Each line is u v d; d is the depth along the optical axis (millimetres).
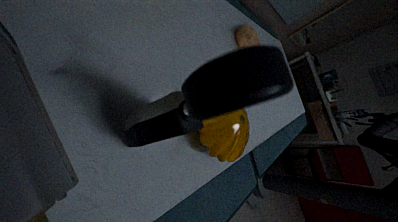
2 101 54
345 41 1403
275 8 654
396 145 711
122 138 140
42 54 117
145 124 89
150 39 196
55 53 123
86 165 117
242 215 1144
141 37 187
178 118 76
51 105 113
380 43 1237
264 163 320
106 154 128
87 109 128
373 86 1296
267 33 667
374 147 790
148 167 149
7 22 109
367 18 1036
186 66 231
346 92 1440
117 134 138
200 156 200
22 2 117
